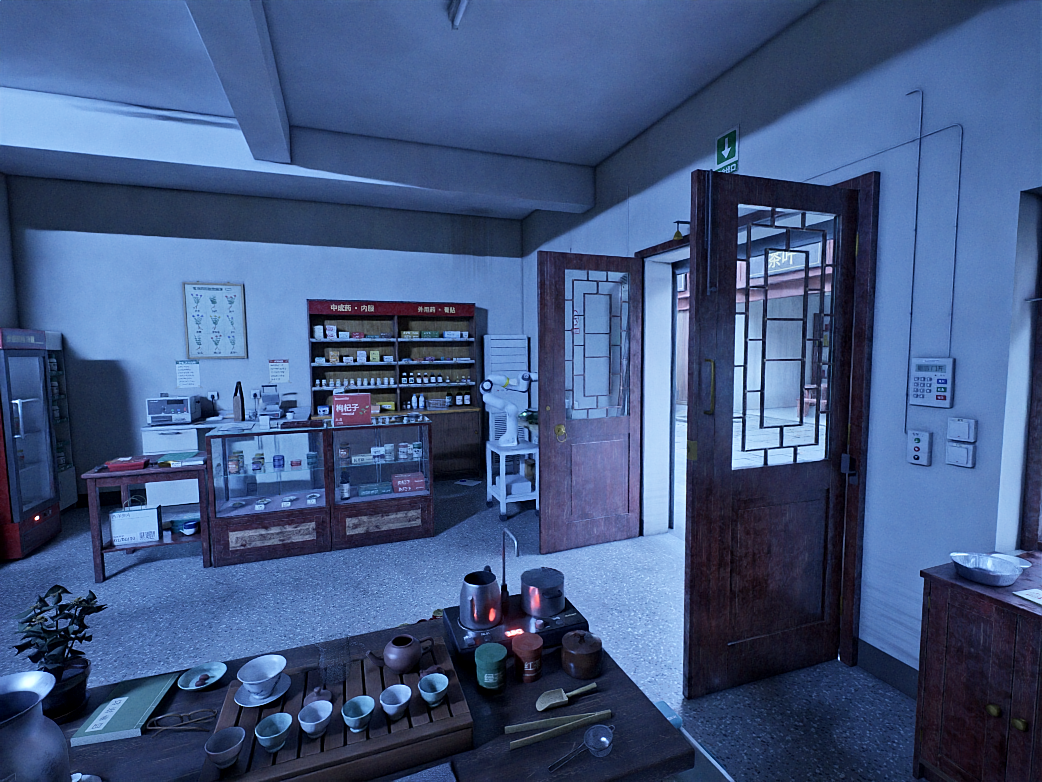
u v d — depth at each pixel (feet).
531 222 20.110
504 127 12.368
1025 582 5.288
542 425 11.970
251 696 3.576
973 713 5.237
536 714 3.669
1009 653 4.910
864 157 7.425
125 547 11.155
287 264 18.068
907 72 6.848
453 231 20.105
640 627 8.999
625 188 13.565
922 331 6.799
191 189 16.747
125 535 11.341
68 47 8.953
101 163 11.366
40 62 9.399
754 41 9.001
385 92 10.640
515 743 3.346
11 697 2.620
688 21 8.435
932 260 6.651
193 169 11.803
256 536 11.954
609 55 9.388
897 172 7.021
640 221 12.961
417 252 19.664
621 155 13.688
